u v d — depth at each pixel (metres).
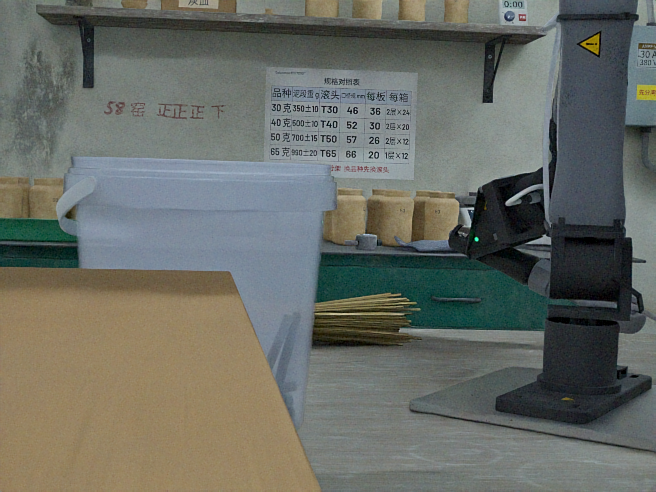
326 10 2.780
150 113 2.915
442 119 2.980
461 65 2.973
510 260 1.261
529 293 2.330
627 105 2.905
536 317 2.335
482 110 2.987
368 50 2.949
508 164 3.004
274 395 0.241
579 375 0.873
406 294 2.308
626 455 0.757
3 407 0.221
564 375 0.879
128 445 0.194
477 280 2.318
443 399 0.881
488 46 2.969
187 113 2.923
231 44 2.918
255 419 0.217
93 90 2.898
